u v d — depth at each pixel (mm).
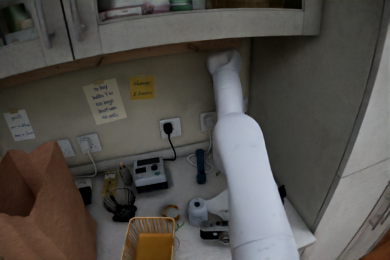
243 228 291
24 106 732
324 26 475
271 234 272
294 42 602
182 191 860
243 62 885
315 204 640
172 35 418
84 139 858
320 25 482
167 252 648
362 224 820
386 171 622
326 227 673
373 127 456
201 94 913
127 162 976
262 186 324
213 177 915
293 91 662
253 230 281
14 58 350
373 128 458
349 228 779
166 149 999
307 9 453
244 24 441
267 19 446
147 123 917
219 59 623
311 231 677
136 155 972
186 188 872
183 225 733
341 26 425
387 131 486
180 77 852
